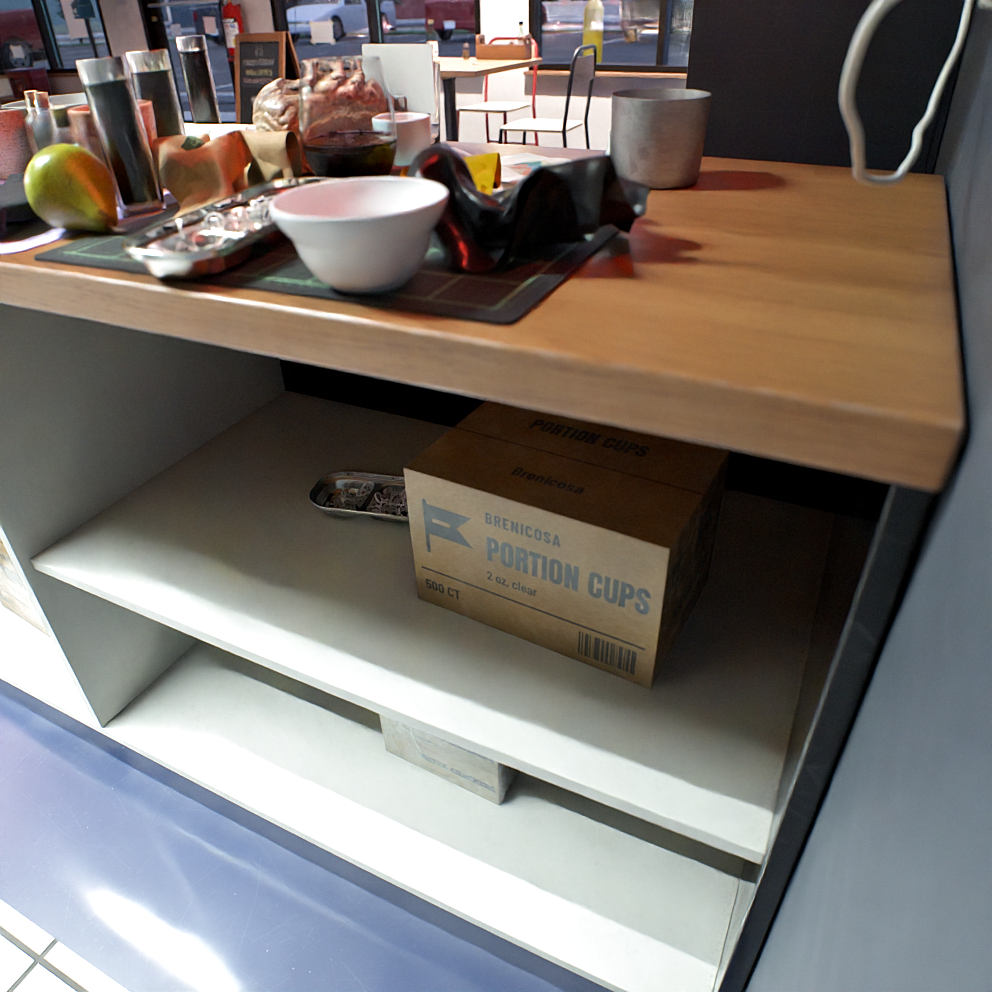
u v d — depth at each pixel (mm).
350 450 1208
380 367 492
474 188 560
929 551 392
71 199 652
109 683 1172
